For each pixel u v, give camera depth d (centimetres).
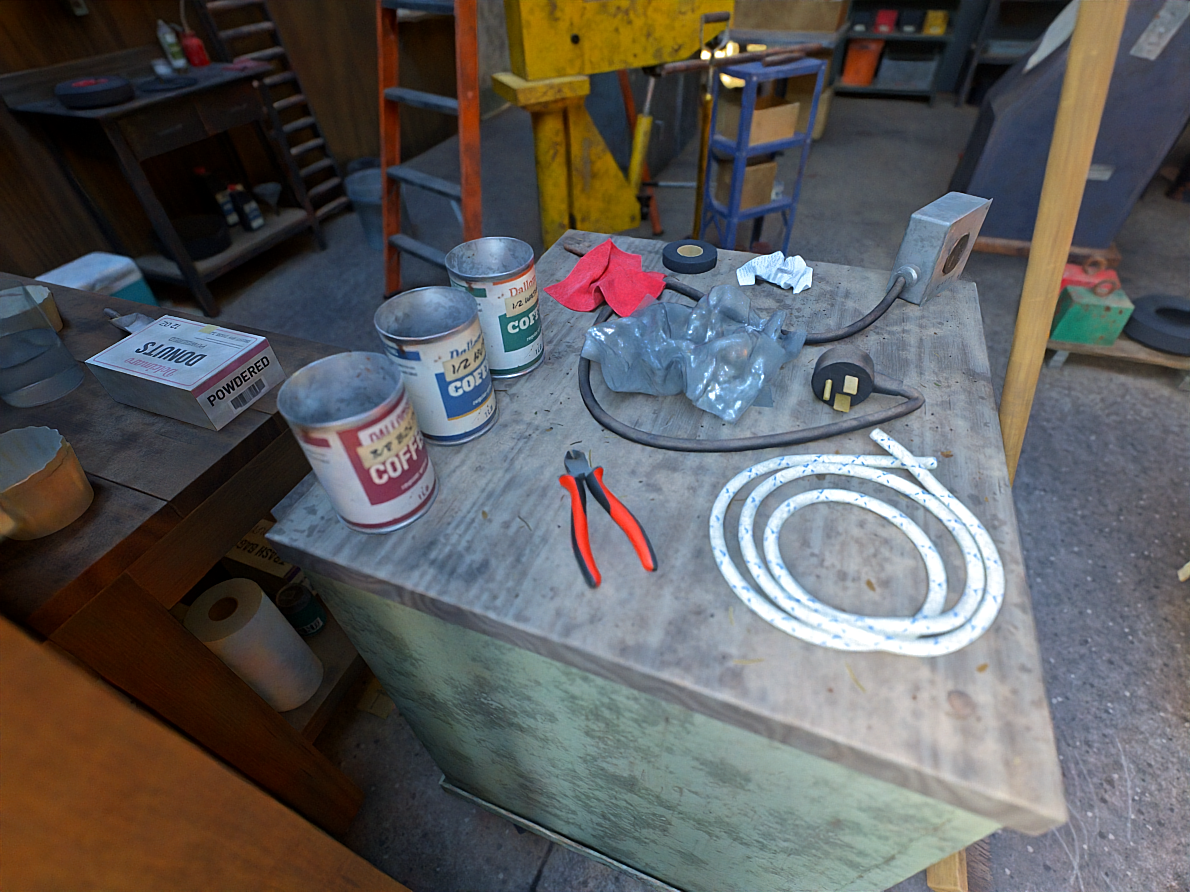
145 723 31.4
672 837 76.9
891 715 40.9
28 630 59.9
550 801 89.4
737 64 217.0
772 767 49.2
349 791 119.5
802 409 65.5
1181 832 117.2
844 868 59.8
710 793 59.5
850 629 43.3
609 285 81.6
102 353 78.7
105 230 264.4
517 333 67.7
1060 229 49.9
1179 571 146.2
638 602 48.2
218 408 76.0
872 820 48.9
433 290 60.6
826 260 304.4
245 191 311.0
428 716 81.5
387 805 125.3
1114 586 158.5
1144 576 160.5
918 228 75.7
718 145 233.9
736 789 55.9
